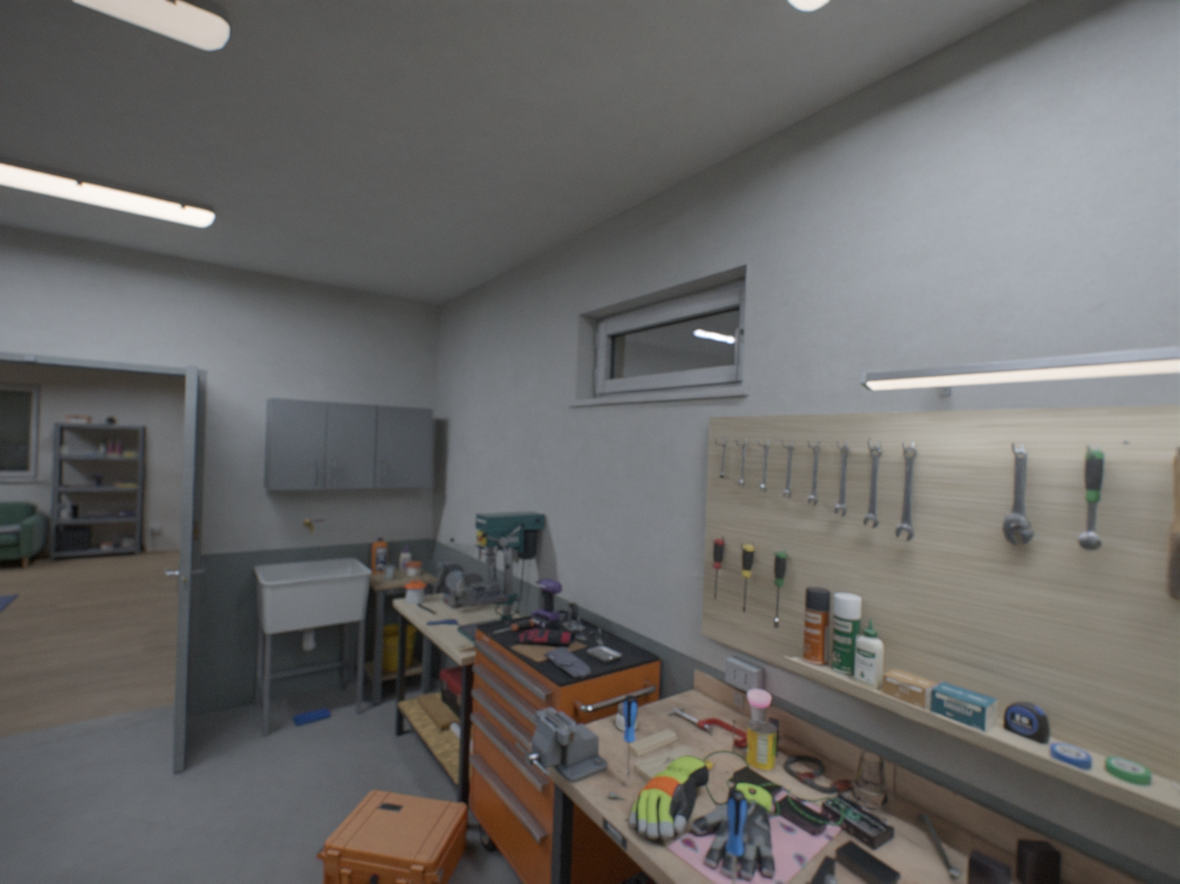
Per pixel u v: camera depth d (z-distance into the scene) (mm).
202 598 3385
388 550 4034
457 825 2247
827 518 1559
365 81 1592
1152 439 1033
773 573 1698
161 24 1282
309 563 3710
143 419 7877
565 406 2743
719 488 1882
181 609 2796
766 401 1777
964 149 1334
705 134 1797
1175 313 1037
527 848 1990
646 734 1646
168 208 2420
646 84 1560
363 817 2259
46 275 2949
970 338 1312
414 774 2872
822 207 1635
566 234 2699
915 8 1260
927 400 1385
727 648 1876
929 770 1356
